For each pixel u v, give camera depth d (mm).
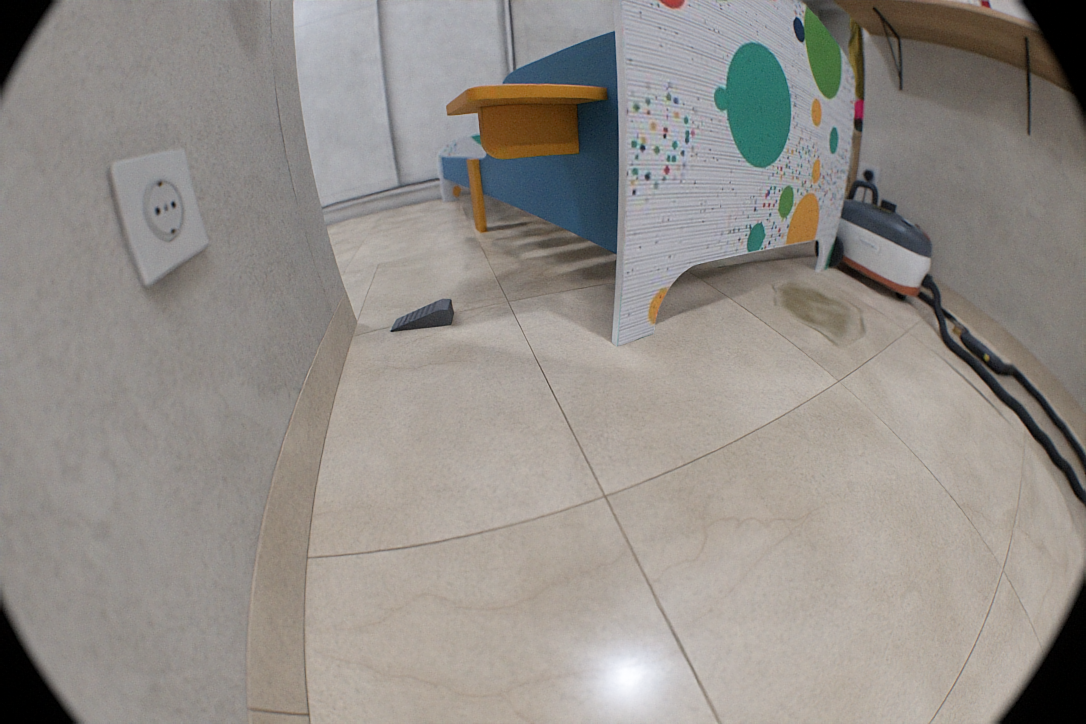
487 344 492
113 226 75
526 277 683
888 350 399
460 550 245
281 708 89
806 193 492
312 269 403
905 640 85
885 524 184
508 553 243
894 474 223
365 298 671
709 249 446
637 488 285
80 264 53
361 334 544
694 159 354
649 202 362
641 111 295
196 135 140
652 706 130
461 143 1422
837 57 337
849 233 620
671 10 232
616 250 429
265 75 228
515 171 658
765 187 432
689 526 246
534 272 702
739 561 210
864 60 469
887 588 134
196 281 163
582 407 377
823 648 123
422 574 226
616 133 343
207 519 127
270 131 268
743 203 429
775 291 591
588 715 131
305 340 354
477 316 563
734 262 721
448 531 260
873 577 150
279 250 307
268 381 255
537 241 880
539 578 224
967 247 388
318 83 1103
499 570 230
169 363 128
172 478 109
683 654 159
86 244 56
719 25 255
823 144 445
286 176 323
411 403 397
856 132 666
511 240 903
